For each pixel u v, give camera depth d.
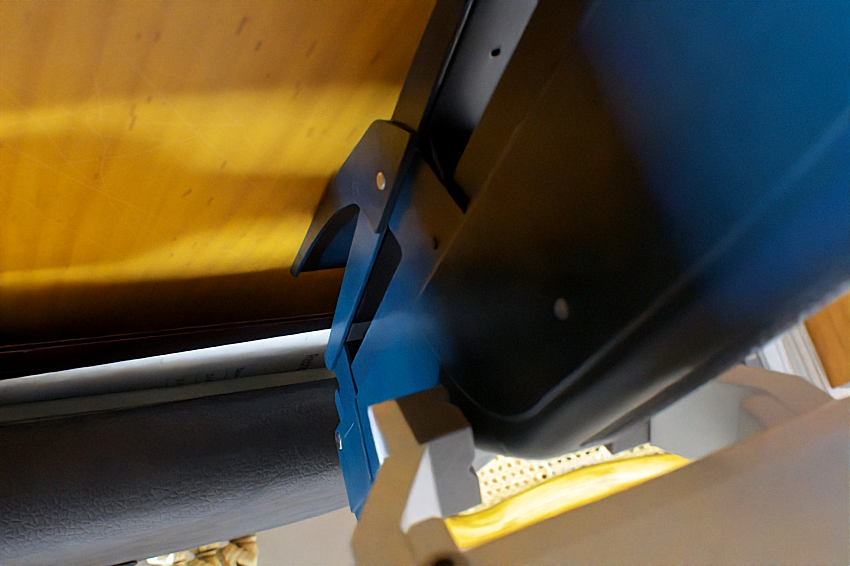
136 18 0.111
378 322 0.165
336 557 1.881
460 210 0.121
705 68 0.068
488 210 0.109
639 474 0.958
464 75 0.122
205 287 0.220
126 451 0.185
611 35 0.080
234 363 0.218
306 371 0.247
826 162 0.058
